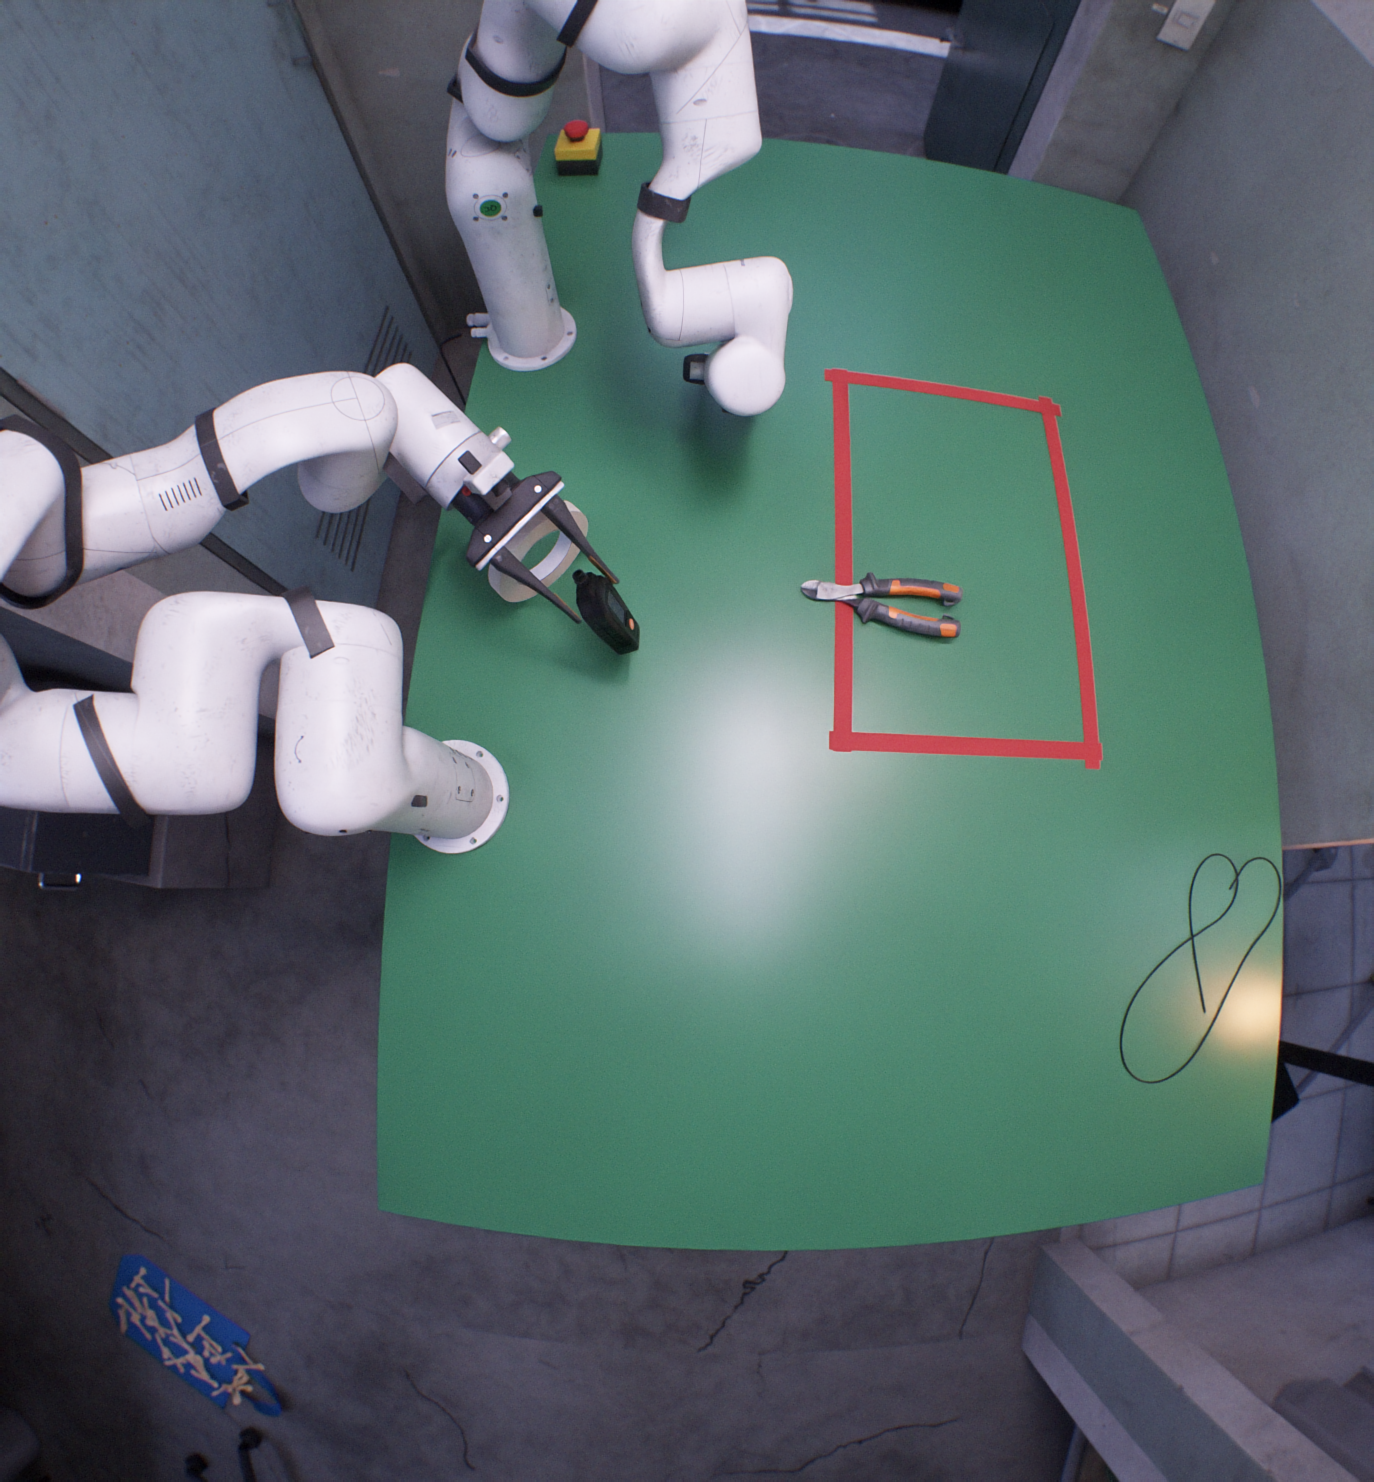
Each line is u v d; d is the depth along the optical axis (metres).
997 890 0.721
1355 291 0.637
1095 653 0.783
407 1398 1.191
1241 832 0.741
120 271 0.632
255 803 1.404
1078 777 0.750
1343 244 0.636
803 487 0.816
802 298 0.884
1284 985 1.467
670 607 0.778
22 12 0.324
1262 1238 1.309
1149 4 0.731
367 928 1.453
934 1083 0.676
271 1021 1.394
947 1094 0.673
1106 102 0.961
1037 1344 1.200
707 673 0.763
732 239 0.908
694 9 0.333
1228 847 0.737
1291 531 0.840
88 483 0.359
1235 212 0.843
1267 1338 0.957
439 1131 0.649
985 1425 1.207
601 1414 1.210
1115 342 0.897
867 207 0.937
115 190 0.574
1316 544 0.789
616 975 0.693
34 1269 1.164
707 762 0.743
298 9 0.762
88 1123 1.294
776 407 0.840
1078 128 1.039
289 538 1.188
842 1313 1.289
